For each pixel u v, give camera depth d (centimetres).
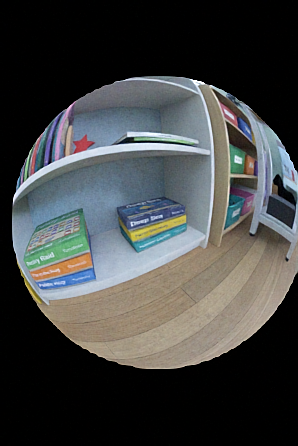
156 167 58.2
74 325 17.9
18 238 14.7
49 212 37.3
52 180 33.7
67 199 41.2
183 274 40.9
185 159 46.1
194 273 40.7
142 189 58.9
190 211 53.8
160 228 45.0
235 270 38.1
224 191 41.8
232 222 55.5
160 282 38.5
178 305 29.9
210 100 24.2
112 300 31.4
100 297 31.8
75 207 44.5
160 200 55.4
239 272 36.7
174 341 18.7
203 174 41.4
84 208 47.1
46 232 27.8
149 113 43.2
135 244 40.4
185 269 42.9
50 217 38.3
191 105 29.3
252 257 41.7
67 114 10.9
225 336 15.6
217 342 14.6
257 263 37.7
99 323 22.5
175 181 56.3
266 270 32.3
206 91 20.4
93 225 52.0
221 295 30.2
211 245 53.8
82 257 26.5
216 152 38.1
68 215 39.5
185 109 32.9
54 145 14.9
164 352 15.1
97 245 46.6
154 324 24.4
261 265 35.9
